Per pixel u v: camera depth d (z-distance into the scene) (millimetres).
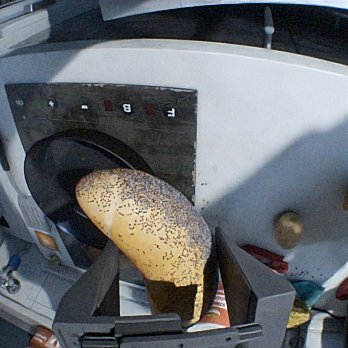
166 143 379
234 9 651
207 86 320
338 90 277
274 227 436
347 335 420
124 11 255
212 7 663
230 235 473
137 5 248
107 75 340
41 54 337
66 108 381
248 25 497
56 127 409
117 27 490
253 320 135
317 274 490
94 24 535
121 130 383
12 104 400
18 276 714
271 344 143
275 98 307
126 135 387
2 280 639
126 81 340
